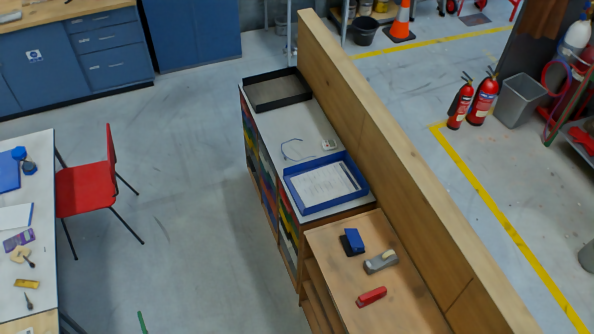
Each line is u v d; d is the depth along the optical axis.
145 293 2.664
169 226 2.980
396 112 3.744
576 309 2.610
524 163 3.395
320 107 2.499
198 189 3.186
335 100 2.267
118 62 3.589
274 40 4.402
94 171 2.702
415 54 4.296
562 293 2.682
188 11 3.629
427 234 1.694
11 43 3.092
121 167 3.308
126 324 2.535
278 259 2.834
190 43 3.869
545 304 2.636
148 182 3.220
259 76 2.593
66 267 2.761
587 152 3.194
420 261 1.811
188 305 2.622
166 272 2.759
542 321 2.564
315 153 2.273
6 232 2.083
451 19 4.749
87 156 3.375
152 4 3.468
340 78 2.124
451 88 3.970
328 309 1.985
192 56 3.978
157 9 3.516
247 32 4.490
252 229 2.976
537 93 3.523
